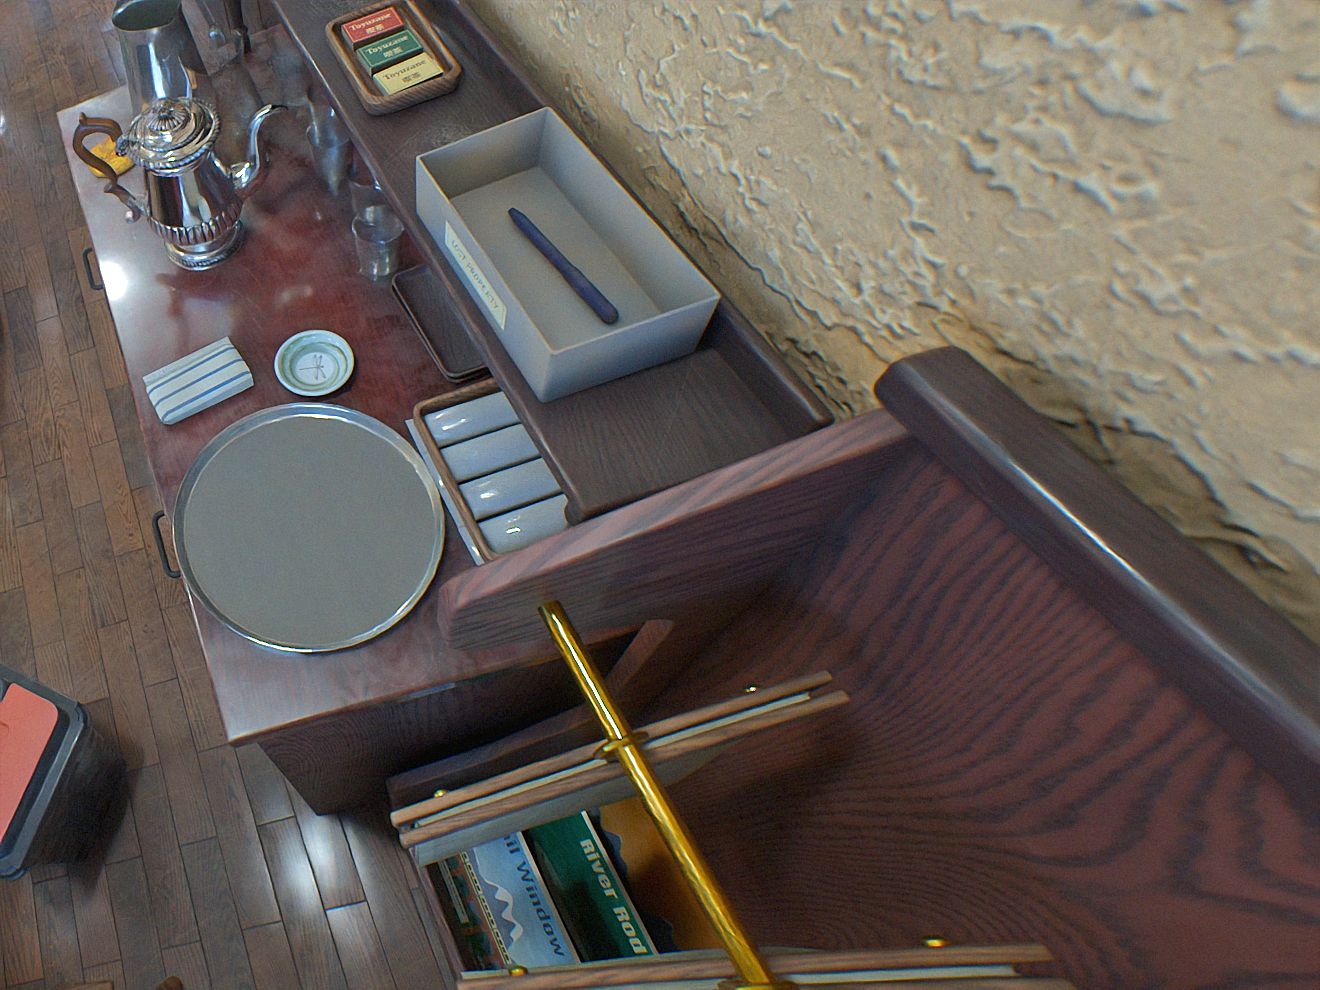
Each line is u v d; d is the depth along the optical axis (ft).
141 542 6.442
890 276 1.618
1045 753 1.526
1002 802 1.667
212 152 3.612
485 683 3.110
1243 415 1.186
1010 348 1.446
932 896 1.990
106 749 5.054
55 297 8.072
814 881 2.492
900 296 1.612
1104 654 1.347
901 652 1.766
